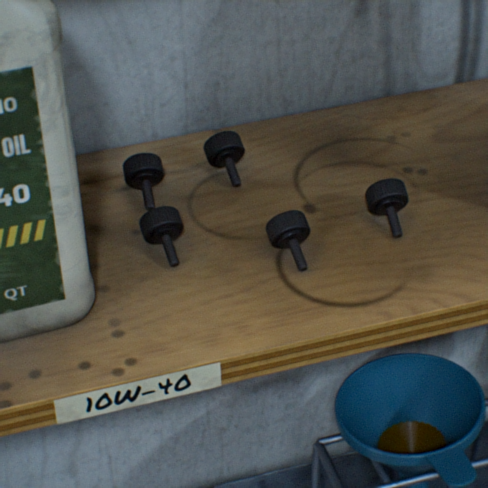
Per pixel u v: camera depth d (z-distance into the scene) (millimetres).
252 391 1018
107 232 779
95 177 821
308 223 783
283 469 1072
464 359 1070
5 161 640
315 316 721
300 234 751
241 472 1069
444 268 750
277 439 1059
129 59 816
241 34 829
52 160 650
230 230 779
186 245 769
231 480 1071
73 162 665
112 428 996
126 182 800
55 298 699
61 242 680
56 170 654
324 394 1045
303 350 710
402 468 904
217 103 854
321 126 861
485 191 805
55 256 683
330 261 756
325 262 755
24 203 658
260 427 1045
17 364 695
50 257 682
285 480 1080
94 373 689
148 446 1019
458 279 743
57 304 702
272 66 850
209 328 714
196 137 853
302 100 873
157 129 852
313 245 767
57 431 981
